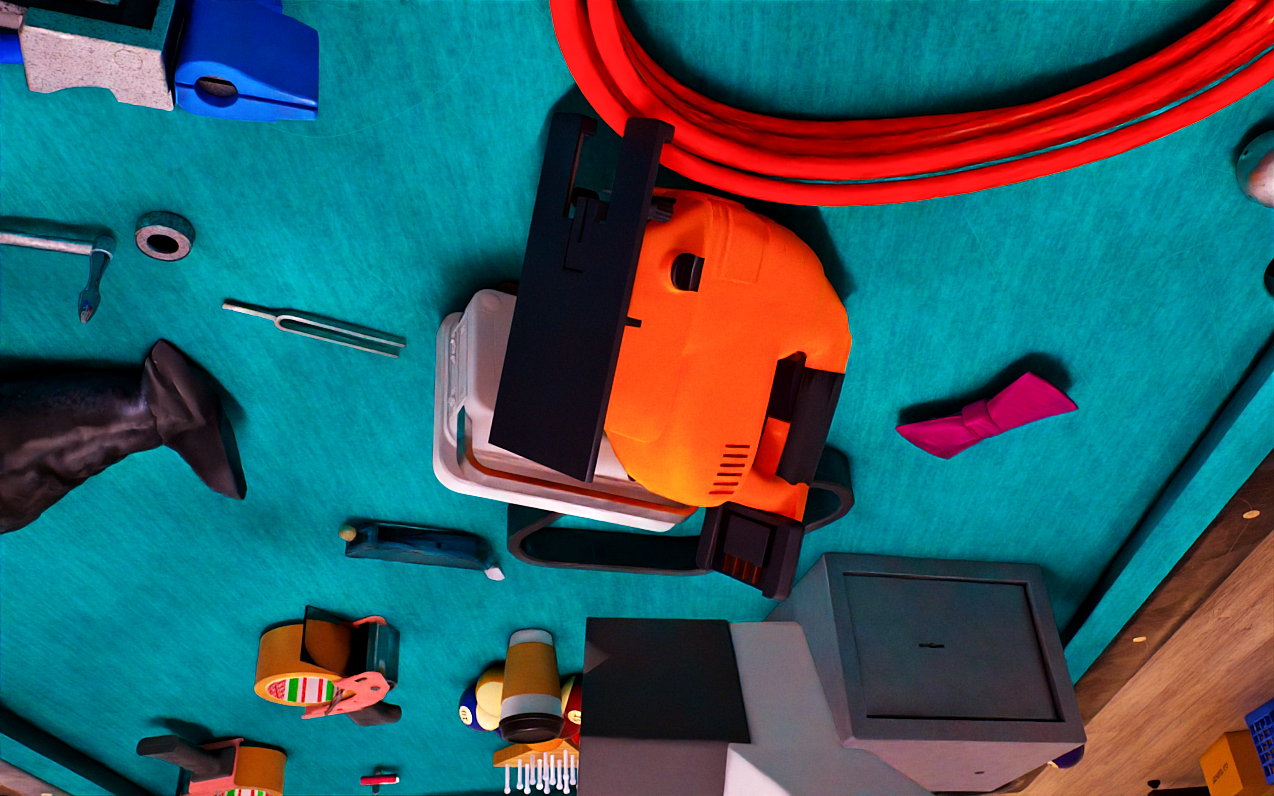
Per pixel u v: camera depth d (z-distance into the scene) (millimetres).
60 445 715
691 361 577
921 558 1075
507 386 575
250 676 1241
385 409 803
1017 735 997
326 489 896
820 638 1040
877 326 752
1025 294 731
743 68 560
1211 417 880
